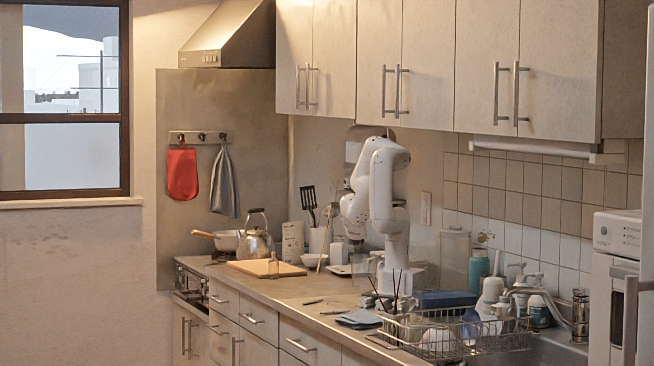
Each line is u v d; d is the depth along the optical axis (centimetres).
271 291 384.8
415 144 411.1
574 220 323.3
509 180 354.1
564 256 328.3
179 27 499.8
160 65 497.7
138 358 504.9
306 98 404.1
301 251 446.0
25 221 479.0
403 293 358.2
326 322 335.6
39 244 482.3
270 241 464.2
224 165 509.3
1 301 477.6
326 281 405.2
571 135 266.9
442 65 322.5
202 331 465.9
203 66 459.7
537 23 278.4
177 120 502.7
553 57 272.7
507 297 298.6
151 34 494.8
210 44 456.3
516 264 337.1
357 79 375.0
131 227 498.5
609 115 259.8
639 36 261.4
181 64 488.6
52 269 485.5
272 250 463.5
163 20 496.5
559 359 310.4
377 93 361.5
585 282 319.3
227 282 412.9
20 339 482.3
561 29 269.3
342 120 469.4
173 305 505.2
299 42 420.0
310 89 411.6
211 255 505.4
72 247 488.3
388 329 315.7
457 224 384.5
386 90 355.6
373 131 390.3
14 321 480.6
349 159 406.3
